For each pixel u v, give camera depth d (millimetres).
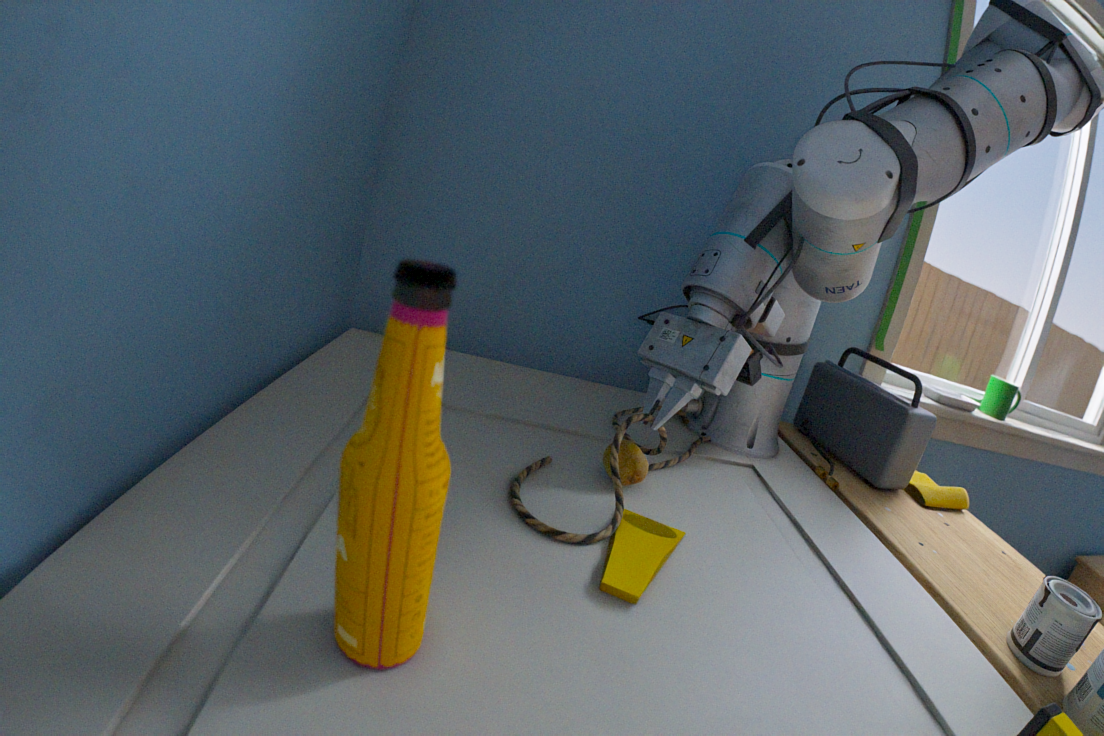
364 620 231
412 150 796
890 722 260
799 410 852
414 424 214
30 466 217
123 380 308
